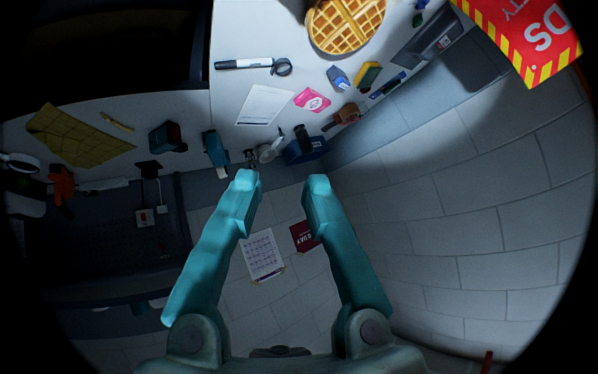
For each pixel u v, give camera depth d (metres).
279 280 0.728
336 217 0.085
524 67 0.111
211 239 0.061
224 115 0.441
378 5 0.201
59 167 0.197
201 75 0.360
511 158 0.277
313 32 0.238
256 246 0.763
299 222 0.945
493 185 0.335
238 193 0.089
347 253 0.064
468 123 0.404
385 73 0.496
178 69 0.794
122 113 0.244
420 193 0.606
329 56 0.355
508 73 0.242
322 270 0.864
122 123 0.267
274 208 0.911
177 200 0.634
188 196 0.703
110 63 0.484
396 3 0.227
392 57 0.413
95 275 0.276
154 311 0.361
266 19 0.218
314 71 0.395
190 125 0.414
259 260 0.734
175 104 0.313
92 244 0.329
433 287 0.506
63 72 0.256
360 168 0.912
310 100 0.488
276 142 0.720
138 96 0.236
